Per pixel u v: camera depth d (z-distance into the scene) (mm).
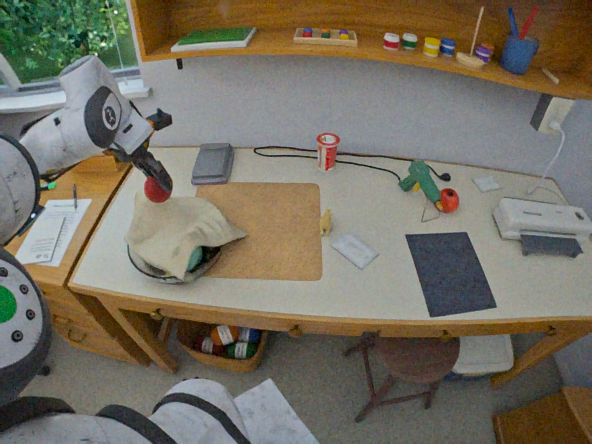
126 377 1304
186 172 1056
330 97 995
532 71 738
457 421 1161
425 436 1134
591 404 766
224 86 994
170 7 771
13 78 1082
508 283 759
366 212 931
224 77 970
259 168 1063
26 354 147
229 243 855
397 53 703
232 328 1349
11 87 1082
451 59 712
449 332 790
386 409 1233
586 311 682
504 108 920
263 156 1106
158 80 982
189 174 1049
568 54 729
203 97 1026
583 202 1145
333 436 1165
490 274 781
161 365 1262
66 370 1287
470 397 1229
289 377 1345
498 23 706
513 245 844
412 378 903
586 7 656
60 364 1304
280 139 1128
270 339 1466
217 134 1132
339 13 768
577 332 801
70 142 417
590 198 1124
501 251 831
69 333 1096
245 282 779
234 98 1024
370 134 1078
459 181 1030
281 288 769
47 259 812
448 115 982
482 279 767
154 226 808
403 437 1141
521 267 791
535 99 870
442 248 838
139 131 531
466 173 1060
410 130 1046
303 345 1446
